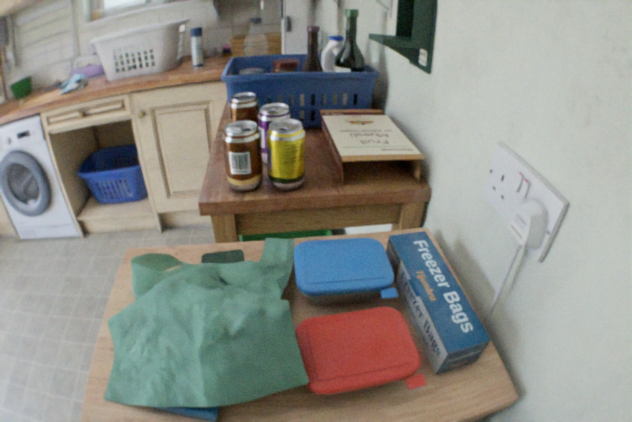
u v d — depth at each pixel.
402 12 0.592
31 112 1.273
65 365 1.099
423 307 0.408
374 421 0.327
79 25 1.555
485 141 0.448
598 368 0.228
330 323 0.382
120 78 1.453
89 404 0.301
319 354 0.347
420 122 0.663
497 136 0.418
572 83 0.262
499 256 0.432
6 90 1.613
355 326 0.379
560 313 0.303
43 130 1.383
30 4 1.291
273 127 0.565
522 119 0.359
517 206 0.375
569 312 0.288
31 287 1.426
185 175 1.701
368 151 0.610
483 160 0.459
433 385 0.361
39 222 1.687
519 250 0.387
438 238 0.625
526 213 0.327
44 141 1.415
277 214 0.635
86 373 1.096
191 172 1.697
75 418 0.907
